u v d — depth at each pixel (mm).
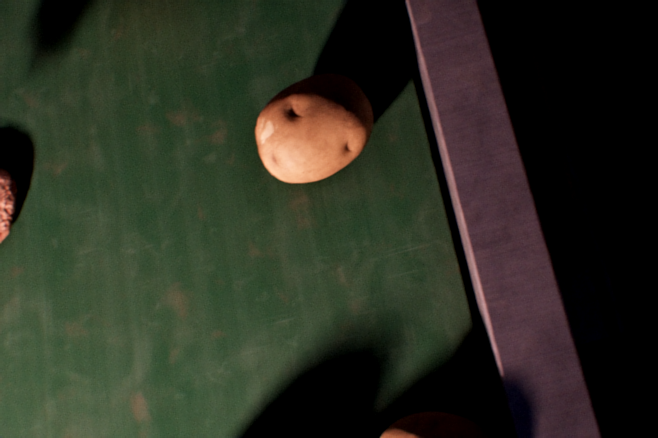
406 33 784
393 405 649
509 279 615
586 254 1178
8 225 742
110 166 754
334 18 767
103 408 684
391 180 708
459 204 640
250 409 665
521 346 598
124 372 691
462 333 658
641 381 1417
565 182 1215
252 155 736
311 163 667
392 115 727
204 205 728
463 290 669
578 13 1652
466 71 673
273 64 761
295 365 671
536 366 592
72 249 734
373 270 685
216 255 711
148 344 696
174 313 701
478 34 682
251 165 733
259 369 674
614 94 1586
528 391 588
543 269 613
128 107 771
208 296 701
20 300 727
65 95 786
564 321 599
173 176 741
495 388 656
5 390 703
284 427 657
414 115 723
